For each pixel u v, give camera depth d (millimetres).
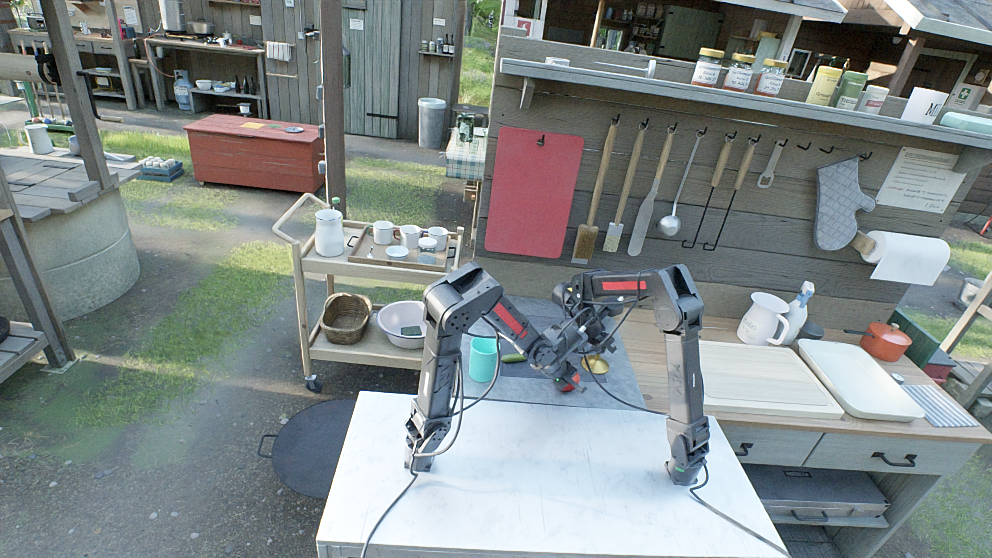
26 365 2143
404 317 2396
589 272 1130
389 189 4611
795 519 1500
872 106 1203
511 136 1316
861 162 1363
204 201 3883
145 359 2284
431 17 5494
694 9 6891
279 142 3944
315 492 1597
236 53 5729
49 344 2079
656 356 1406
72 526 1566
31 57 2057
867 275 1556
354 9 5379
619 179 1395
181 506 1687
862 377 1434
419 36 5596
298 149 3974
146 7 5955
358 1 5325
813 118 1179
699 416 950
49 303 2035
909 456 1287
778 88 1181
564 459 1010
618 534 874
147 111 5938
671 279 947
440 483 923
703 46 7143
